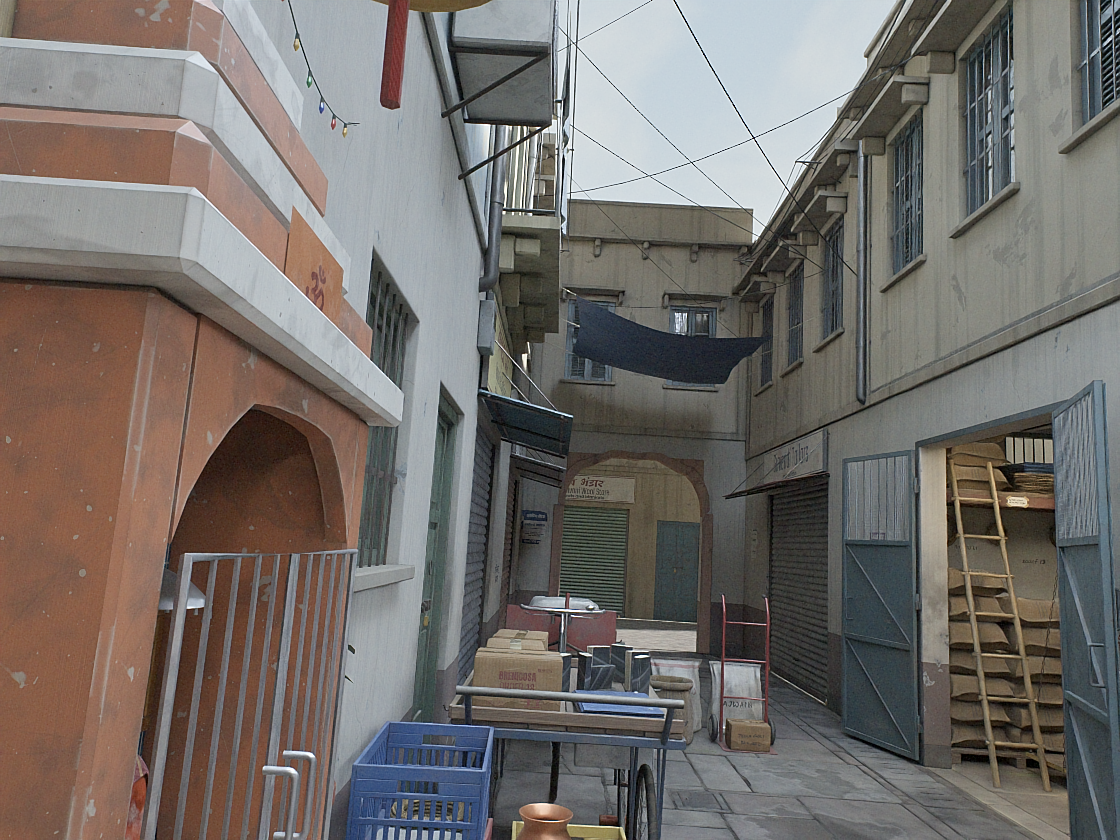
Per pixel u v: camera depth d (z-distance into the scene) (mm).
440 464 4435
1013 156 5810
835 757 6244
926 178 6729
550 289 6682
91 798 537
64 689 537
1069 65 4886
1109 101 4695
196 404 648
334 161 1883
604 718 3022
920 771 6010
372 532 2615
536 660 3131
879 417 7392
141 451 569
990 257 5626
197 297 604
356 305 2145
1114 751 3632
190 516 1140
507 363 6874
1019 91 5411
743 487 12467
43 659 540
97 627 543
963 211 6133
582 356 12119
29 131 628
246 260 629
